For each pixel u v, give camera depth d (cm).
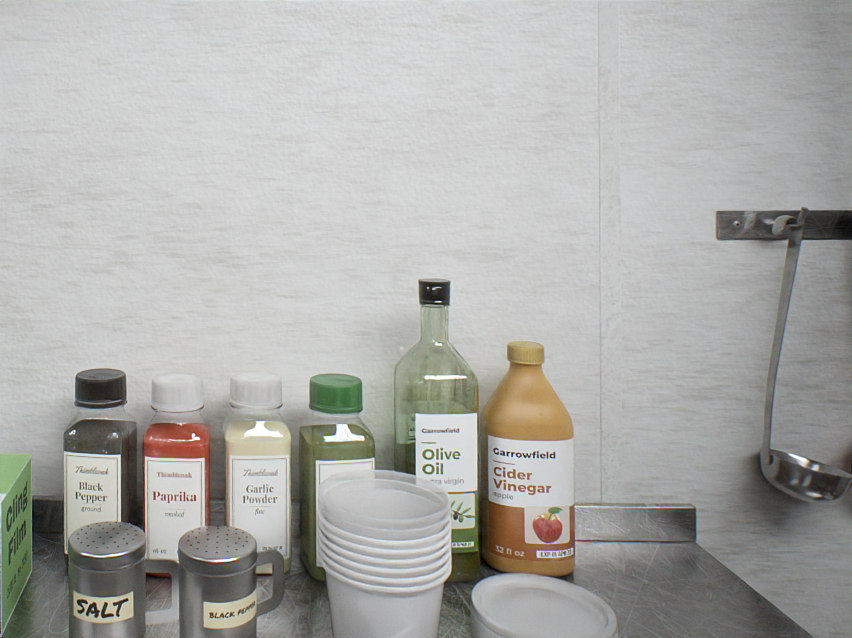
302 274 96.3
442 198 95.6
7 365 97.7
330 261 96.1
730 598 80.7
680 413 94.3
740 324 94.1
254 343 96.4
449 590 82.6
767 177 94.1
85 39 97.5
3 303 97.8
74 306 97.4
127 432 89.3
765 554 93.8
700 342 94.3
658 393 94.4
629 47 94.8
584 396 94.8
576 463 94.8
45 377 97.5
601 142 94.8
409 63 95.9
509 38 95.4
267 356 96.4
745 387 94.0
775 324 93.9
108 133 97.3
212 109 96.8
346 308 96.0
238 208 96.6
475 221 95.4
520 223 95.2
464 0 95.7
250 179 96.6
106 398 87.5
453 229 95.5
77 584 72.3
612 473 94.5
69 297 97.4
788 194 94.0
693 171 94.4
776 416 93.8
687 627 75.6
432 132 95.7
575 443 94.8
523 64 95.3
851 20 93.8
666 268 94.5
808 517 93.6
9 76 97.9
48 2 97.8
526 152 95.2
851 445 93.5
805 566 93.6
